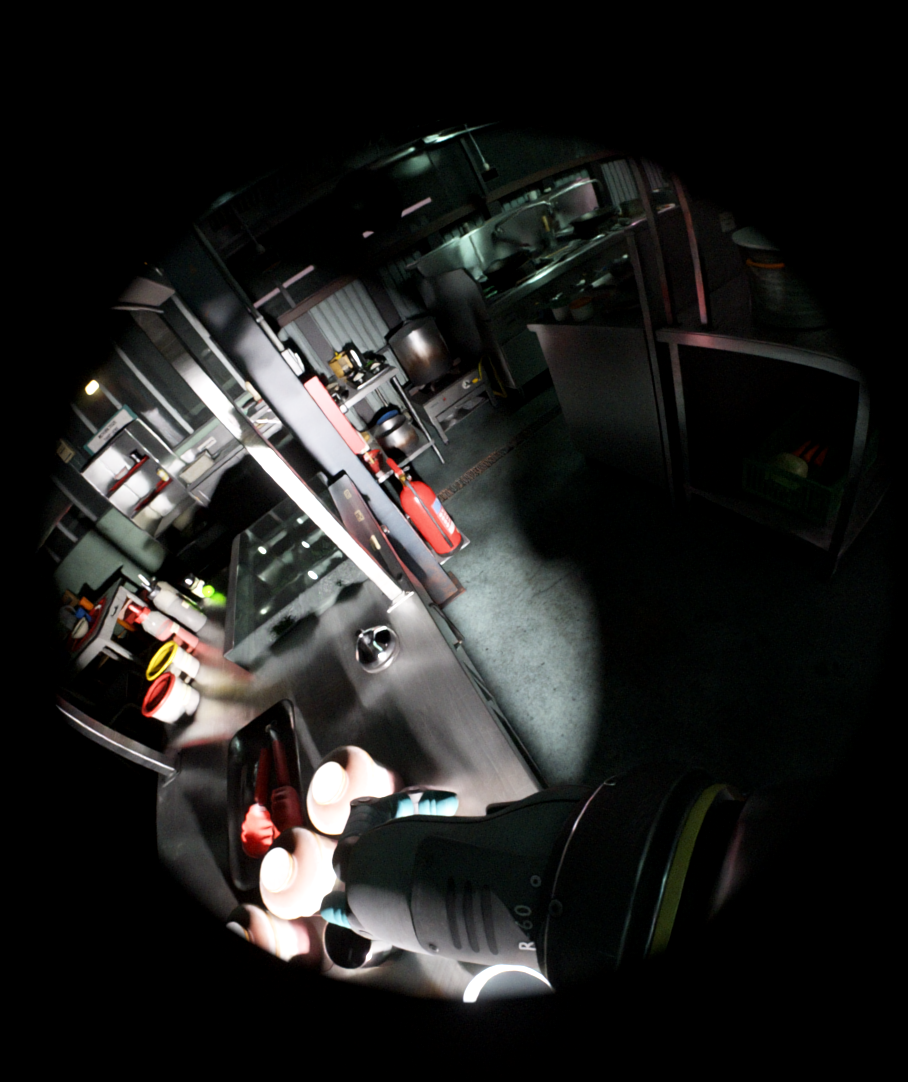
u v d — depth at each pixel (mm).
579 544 1868
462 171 4762
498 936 81
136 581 3396
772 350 879
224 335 1065
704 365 1370
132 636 3610
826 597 1194
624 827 67
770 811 57
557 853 75
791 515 1274
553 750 1308
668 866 58
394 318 3364
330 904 134
